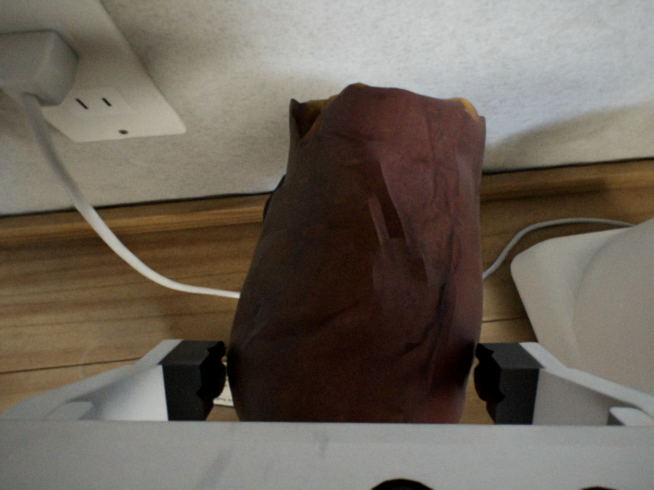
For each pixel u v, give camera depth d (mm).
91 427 55
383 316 85
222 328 352
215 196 366
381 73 228
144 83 206
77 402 72
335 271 92
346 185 100
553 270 293
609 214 397
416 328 86
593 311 258
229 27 186
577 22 205
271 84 227
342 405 80
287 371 84
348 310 87
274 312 92
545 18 201
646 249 228
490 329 353
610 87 264
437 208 99
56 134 251
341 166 102
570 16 201
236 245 383
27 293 364
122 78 201
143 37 186
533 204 401
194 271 373
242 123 261
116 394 81
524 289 332
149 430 54
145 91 212
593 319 257
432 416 85
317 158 109
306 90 235
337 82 231
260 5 176
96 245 382
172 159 295
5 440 51
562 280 288
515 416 91
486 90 253
